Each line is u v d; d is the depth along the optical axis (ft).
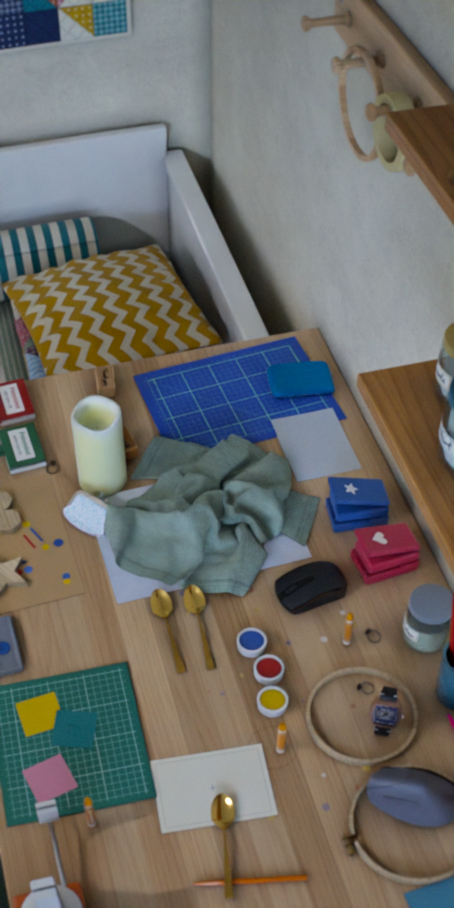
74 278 7.708
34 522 5.919
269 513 5.870
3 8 7.495
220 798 4.838
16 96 8.045
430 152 3.407
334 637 5.441
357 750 5.030
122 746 5.036
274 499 5.865
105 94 8.222
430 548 5.815
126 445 6.167
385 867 4.654
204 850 4.713
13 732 5.084
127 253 8.037
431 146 3.430
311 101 6.226
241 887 4.600
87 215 8.758
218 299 7.820
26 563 5.739
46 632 5.463
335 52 5.700
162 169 8.640
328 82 5.896
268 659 5.310
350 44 5.292
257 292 8.253
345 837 4.719
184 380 6.631
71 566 5.726
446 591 5.272
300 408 6.474
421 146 3.429
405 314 5.520
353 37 5.236
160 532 5.785
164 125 8.419
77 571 5.705
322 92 6.020
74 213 8.714
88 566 5.732
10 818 4.799
